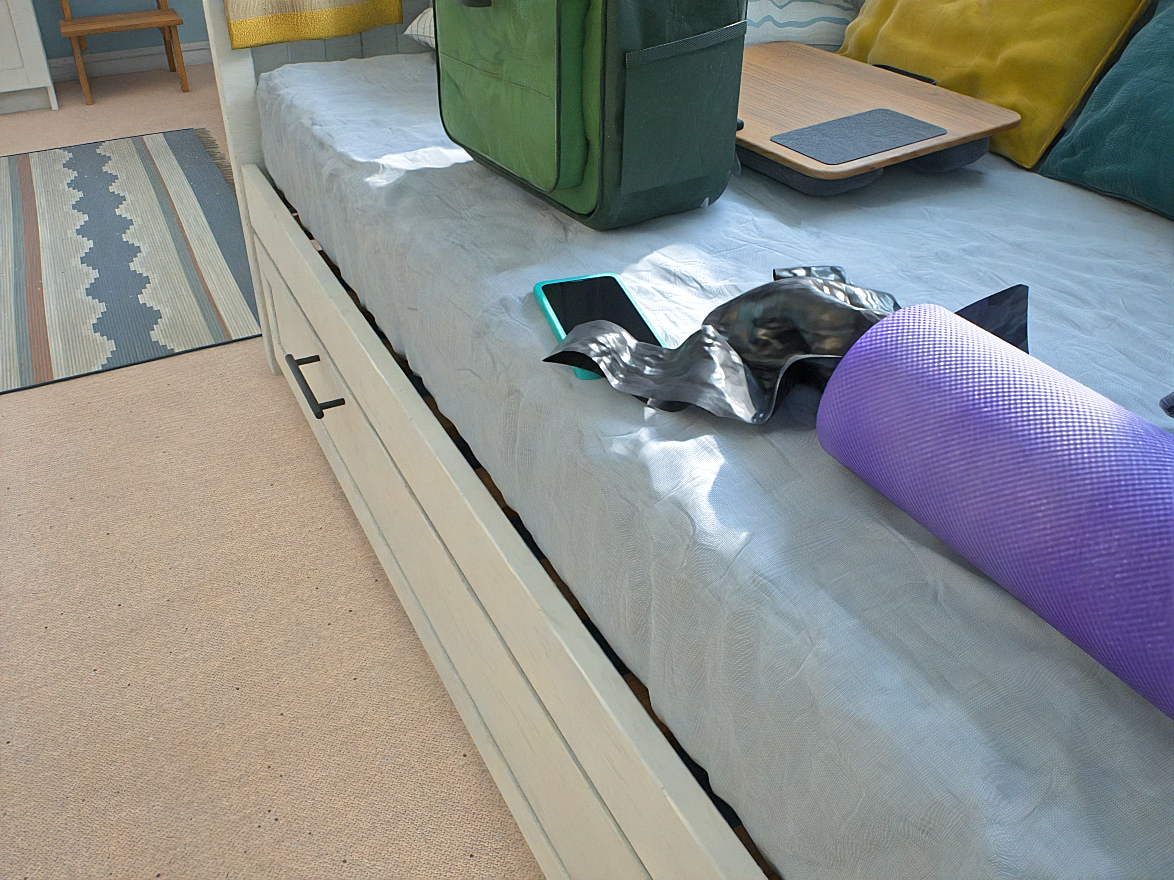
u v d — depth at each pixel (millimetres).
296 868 1013
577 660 720
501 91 943
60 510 1502
